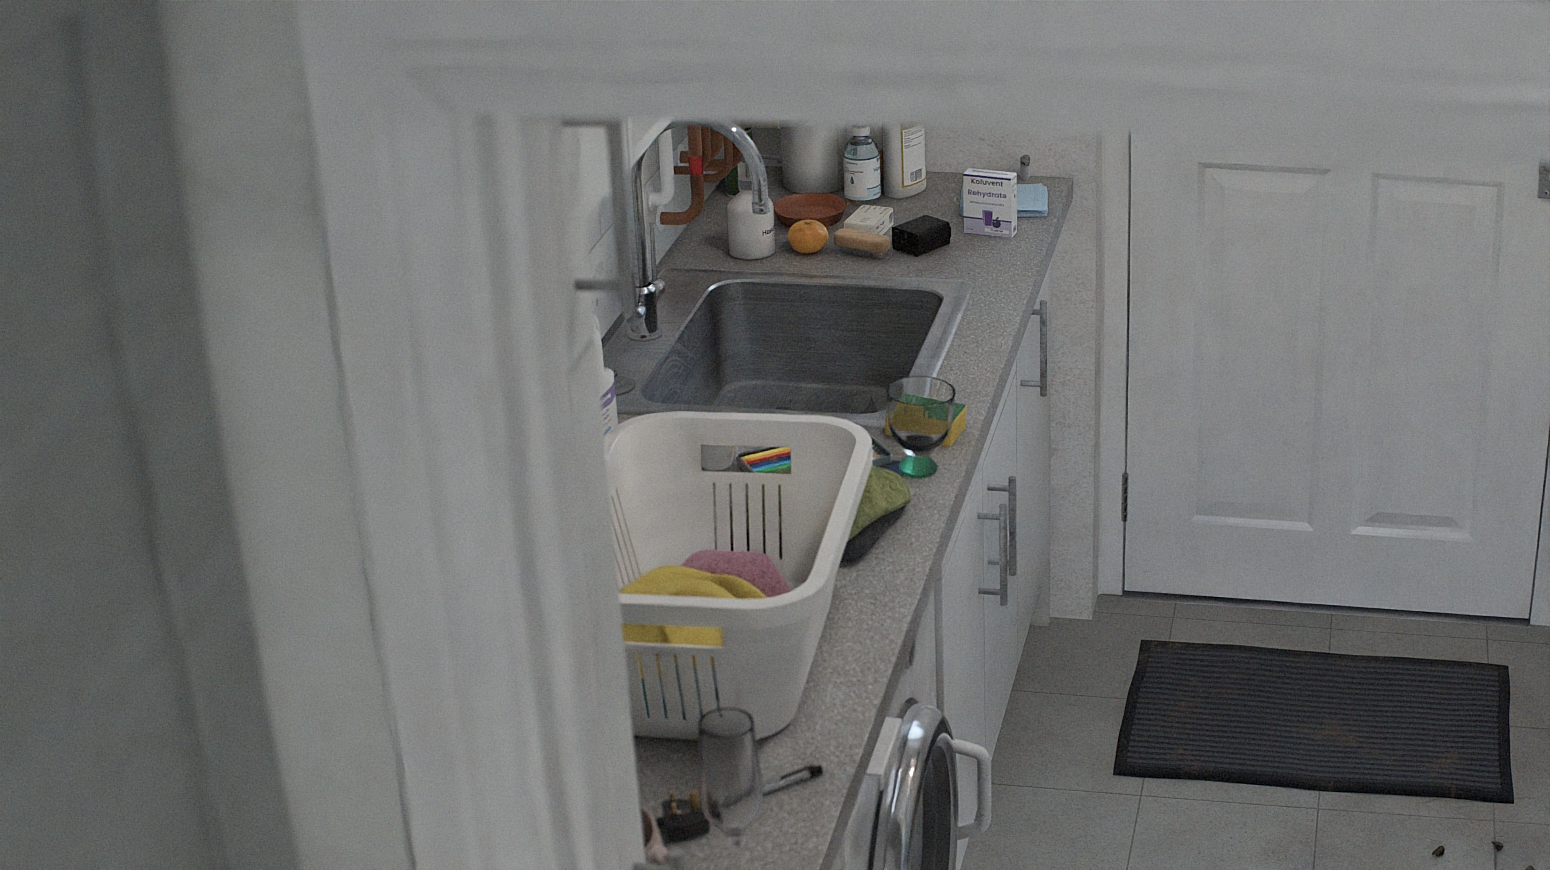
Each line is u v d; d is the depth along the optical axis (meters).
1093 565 4.550
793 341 3.779
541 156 1.101
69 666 0.988
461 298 1.075
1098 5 0.948
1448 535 4.477
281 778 1.201
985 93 0.982
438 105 1.022
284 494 1.156
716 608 2.450
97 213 0.980
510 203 1.087
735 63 0.989
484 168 1.061
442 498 1.122
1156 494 4.547
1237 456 4.478
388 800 1.238
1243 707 4.290
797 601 2.459
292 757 1.237
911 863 2.959
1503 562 4.478
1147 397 4.451
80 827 1.004
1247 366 4.385
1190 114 0.971
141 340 1.017
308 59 1.022
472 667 1.169
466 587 1.147
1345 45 0.936
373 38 1.011
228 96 1.054
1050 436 4.390
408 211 1.051
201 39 1.042
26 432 0.938
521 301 1.111
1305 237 4.241
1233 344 4.369
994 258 3.809
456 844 1.224
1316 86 0.948
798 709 2.649
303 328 1.107
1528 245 4.161
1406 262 4.226
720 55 0.988
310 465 1.144
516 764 1.200
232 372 1.127
